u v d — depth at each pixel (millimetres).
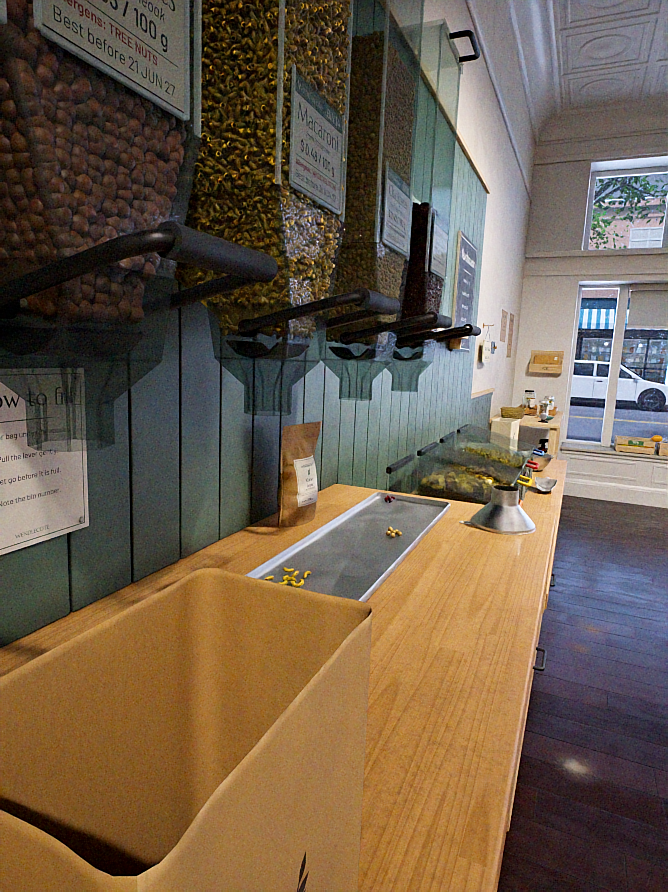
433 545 963
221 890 138
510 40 3218
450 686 553
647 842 1440
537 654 2339
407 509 1171
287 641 251
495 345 3896
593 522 4310
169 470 802
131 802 233
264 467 1050
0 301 305
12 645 594
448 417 2525
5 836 124
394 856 363
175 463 813
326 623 241
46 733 190
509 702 531
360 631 216
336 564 851
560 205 4887
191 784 274
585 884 1317
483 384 3582
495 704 527
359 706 223
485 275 3244
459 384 2681
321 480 1299
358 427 1486
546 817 1506
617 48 3676
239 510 985
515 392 5242
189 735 269
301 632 247
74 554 660
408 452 1965
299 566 837
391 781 427
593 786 1623
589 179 4771
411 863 358
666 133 4509
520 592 783
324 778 196
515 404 5256
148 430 754
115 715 219
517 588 797
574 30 3486
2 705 173
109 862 225
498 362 4124
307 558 871
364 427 1528
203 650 269
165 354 770
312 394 1209
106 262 273
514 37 3265
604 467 5014
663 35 3512
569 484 5135
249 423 987
